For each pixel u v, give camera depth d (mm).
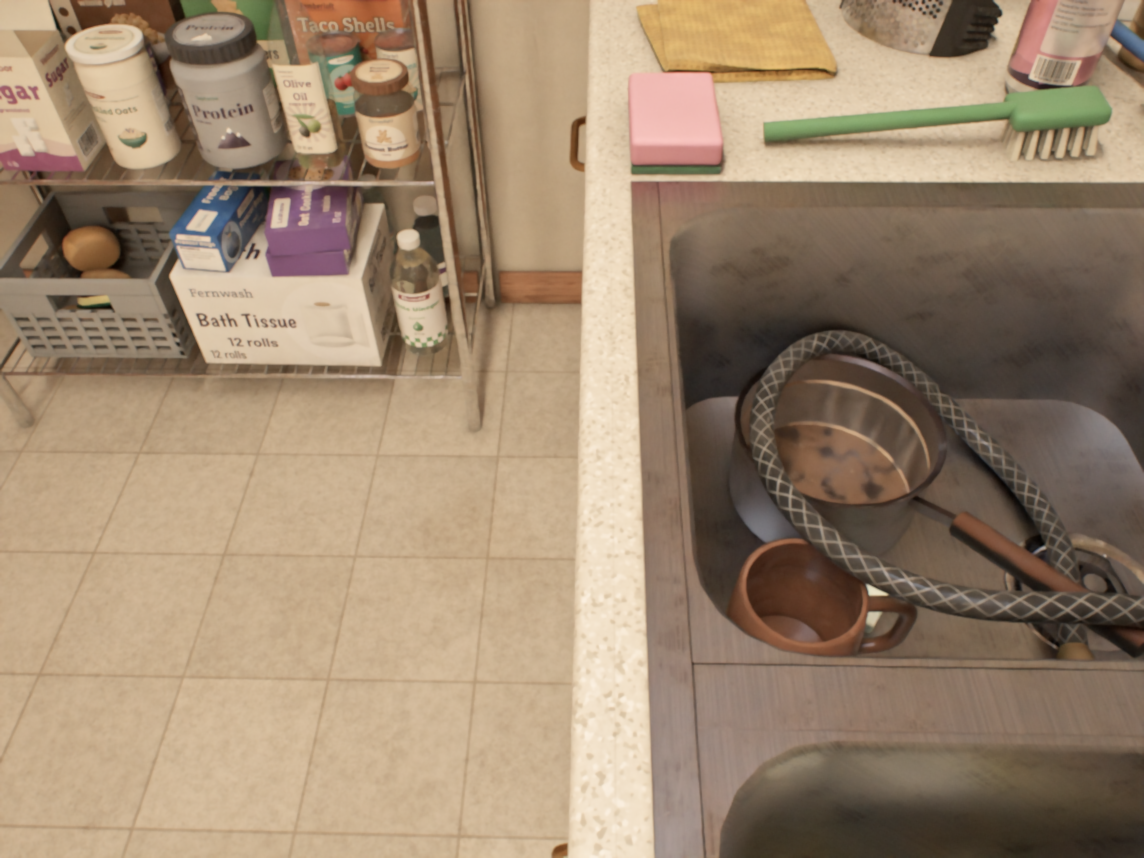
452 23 1561
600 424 529
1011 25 869
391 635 1461
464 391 1676
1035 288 710
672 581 453
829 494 721
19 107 1313
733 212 669
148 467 1706
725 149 727
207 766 1321
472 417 1723
